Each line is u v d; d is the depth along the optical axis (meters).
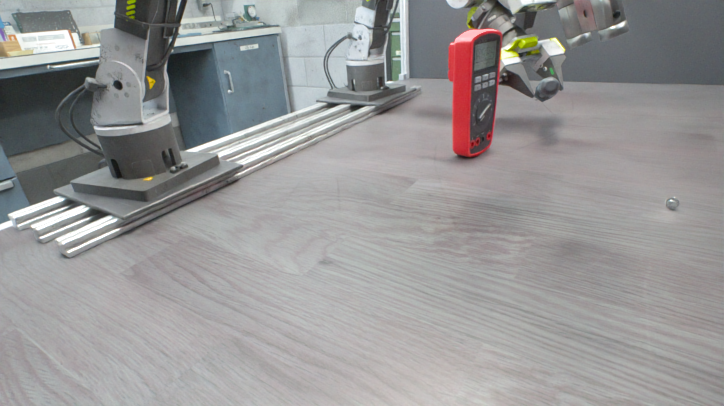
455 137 0.614
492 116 0.633
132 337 0.324
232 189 0.588
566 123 0.753
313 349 0.298
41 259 0.447
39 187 2.376
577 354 0.275
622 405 0.239
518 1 0.633
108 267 0.422
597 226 0.420
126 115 0.510
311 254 0.414
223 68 2.491
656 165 0.549
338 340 0.304
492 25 0.713
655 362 0.265
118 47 0.478
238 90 2.614
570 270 0.358
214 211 0.525
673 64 0.959
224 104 2.573
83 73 2.396
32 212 0.523
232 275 0.391
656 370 0.259
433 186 0.543
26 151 2.291
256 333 0.317
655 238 0.393
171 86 2.835
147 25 0.457
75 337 0.329
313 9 2.628
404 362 0.280
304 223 0.476
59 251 0.460
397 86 0.997
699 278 0.335
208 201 0.555
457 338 0.296
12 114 2.167
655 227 0.410
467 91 0.567
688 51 0.935
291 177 0.613
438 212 0.475
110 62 0.482
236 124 2.655
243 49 2.580
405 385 0.263
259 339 0.311
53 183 2.432
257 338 0.312
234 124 2.642
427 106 0.960
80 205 0.569
